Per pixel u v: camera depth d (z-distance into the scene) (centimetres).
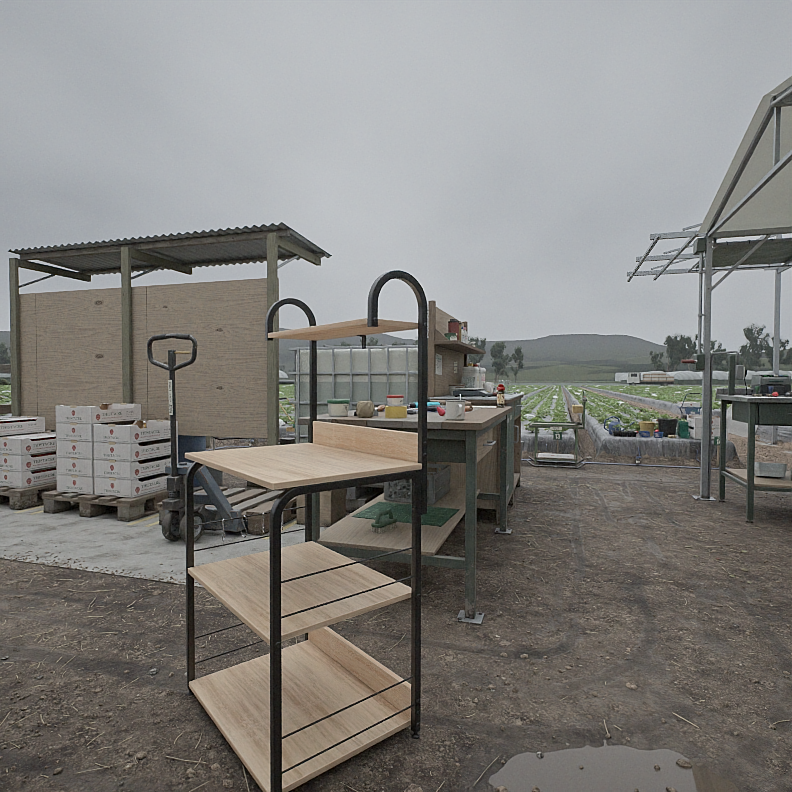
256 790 122.6
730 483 494.8
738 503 413.3
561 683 166.2
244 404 403.2
